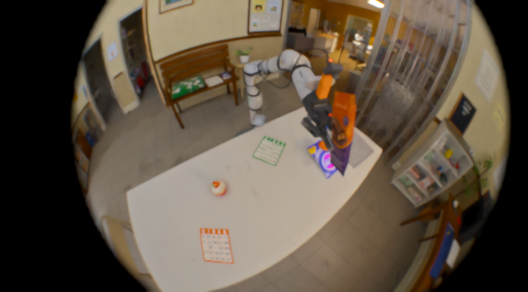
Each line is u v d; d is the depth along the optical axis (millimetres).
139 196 307
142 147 1148
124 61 978
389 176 1399
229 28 1579
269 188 529
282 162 628
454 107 618
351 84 2448
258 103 828
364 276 549
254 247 343
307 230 415
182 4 871
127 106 1439
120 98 1210
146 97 1924
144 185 362
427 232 688
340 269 656
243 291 434
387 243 781
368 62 1357
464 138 562
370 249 771
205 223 365
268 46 2228
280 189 532
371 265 631
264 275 603
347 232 935
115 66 805
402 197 1168
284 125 804
